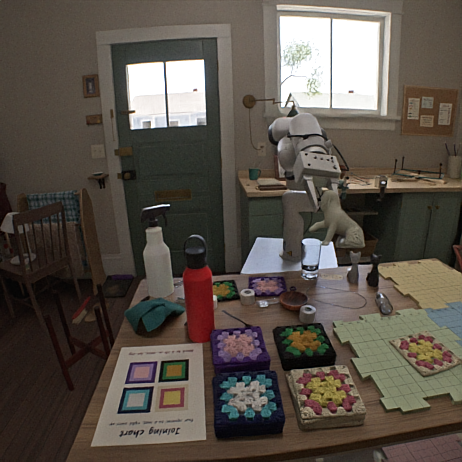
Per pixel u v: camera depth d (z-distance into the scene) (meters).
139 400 0.577
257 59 2.265
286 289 0.992
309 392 0.550
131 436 0.497
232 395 0.542
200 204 2.596
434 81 2.393
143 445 0.481
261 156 2.520
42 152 2.361
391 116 2.427
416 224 2.173
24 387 1.468
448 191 2.082
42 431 1.225
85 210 2.333
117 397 0.583
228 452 0.469
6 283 2.242
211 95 2.316
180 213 2.618
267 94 2.341
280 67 2.356
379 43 2.328
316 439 0.483
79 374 1.582
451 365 0.595
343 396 0.535
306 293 0.969
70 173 2.440
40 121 2.279
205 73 2.257
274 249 1.499
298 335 0.723
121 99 2.270
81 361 1.685
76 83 2.213
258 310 0.893
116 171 2.449
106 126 2.326
